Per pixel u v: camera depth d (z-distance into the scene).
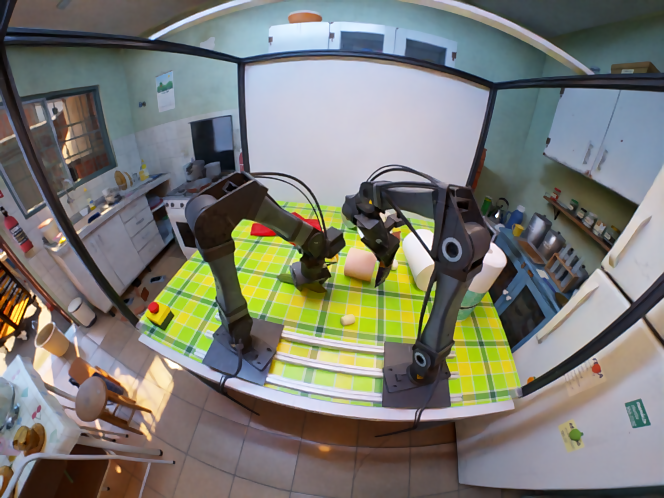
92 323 1.114
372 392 0.457
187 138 1.576
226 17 0.860
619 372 0.173
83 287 0.943
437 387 0.436
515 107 1.043
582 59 0.392
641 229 0.172
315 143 1.012
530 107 0.991
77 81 0.605
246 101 0.888
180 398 0.955
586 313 0.336
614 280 0.272
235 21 0.895
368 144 0.974
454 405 0.410
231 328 0.411
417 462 0.775
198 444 0.757
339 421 1.007
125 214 1.348
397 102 0.810
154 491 0.436
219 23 0.889
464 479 0.557
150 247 1.741
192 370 0.449
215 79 1.226
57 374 0.654
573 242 0.786
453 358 0.524
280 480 0.690
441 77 0.680
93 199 1.204
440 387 0.435
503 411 0.381
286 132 0.989
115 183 1.384
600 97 0.312
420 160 0.973
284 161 1.098
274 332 0.555
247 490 0.610
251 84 0.825
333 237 0.558
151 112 1.374
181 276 0.715
